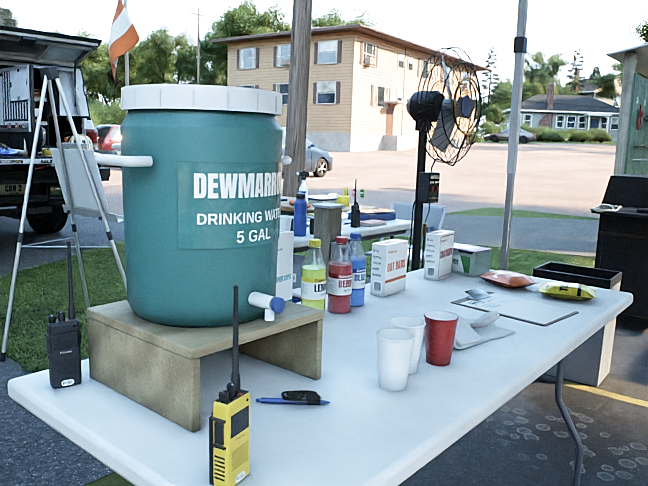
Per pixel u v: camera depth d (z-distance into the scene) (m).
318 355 1.234
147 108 1.029
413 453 0.959
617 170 5.212
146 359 1.065
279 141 1.129
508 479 2.220
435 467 2.297
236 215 1.054
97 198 3.341
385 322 1.661
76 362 1.163
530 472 2.271
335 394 1.174
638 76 5.105
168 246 1.045
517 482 2.200
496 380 1.265
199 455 0.927
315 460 0.925
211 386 1.192
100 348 1.169
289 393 1.151
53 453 2.293
